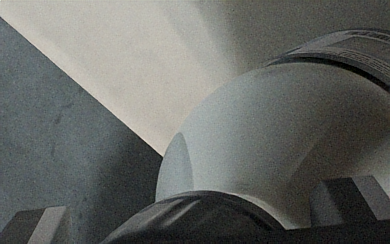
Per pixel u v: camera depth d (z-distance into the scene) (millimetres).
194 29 289
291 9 280
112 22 295
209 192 153
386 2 273
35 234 147
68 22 299
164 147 297
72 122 1337
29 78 1345
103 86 299
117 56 296
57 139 1346
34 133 1354
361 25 276
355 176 161
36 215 158
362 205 144
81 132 1336
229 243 97
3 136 1367
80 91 1328
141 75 295
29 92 1348
